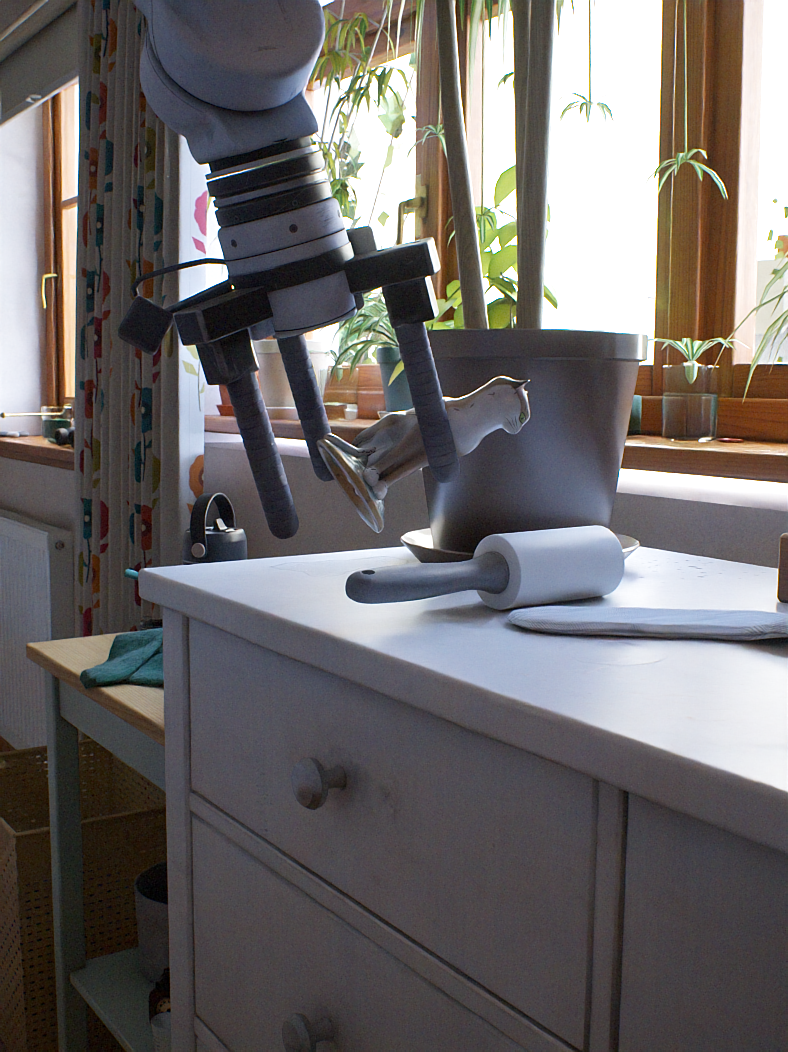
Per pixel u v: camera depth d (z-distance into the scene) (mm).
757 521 1172
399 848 707
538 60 930
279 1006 851
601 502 974
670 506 1267
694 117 1442
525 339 908
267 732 841
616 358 933
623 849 551
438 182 1885
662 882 528
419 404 658
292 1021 776
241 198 613
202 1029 968
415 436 688
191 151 641
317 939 798
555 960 593
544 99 934
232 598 853
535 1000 608
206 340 600
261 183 608
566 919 584
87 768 2307
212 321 601
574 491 951
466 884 652
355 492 701
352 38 1779
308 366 718
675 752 502
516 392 677
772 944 479
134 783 2246
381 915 728
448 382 946
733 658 676
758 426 1393
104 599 2339
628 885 547
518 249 1050
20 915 1832
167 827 998
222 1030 937
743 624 728
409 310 640
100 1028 1931
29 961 1850
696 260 1455
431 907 682
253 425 629
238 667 873
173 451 2082
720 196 1442
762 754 499
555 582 816
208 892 943
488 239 1563
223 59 573
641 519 1303
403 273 630
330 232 627
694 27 1433
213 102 594
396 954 714
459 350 927
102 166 2292
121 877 1921
